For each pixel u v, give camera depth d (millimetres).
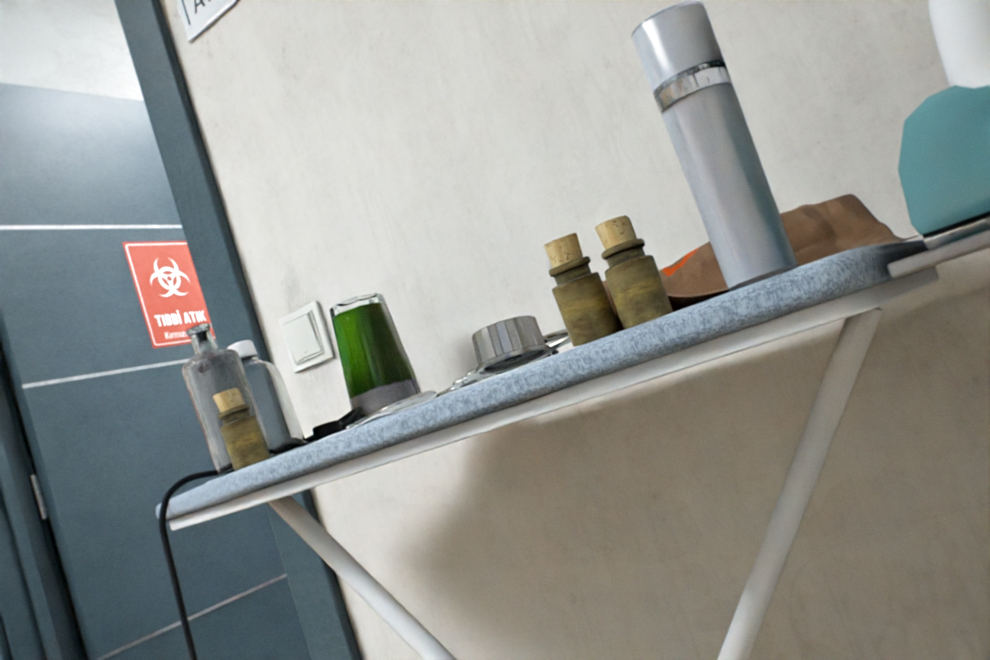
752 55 825
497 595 1060
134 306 2186
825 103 793
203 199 1263
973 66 427
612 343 522
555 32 938
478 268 1026
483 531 1062
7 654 1759
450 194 1038
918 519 785
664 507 924
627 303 549
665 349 504
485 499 1055
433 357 1078
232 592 2146
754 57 824
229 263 1245
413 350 1095
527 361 669
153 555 2016
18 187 2044
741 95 834
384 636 1174
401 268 1092
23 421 1915
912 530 789
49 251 2054
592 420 962
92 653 1854
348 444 652
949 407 762
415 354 1093
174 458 2138
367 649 1195
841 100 785
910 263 439
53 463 1903
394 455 643
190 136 1264
